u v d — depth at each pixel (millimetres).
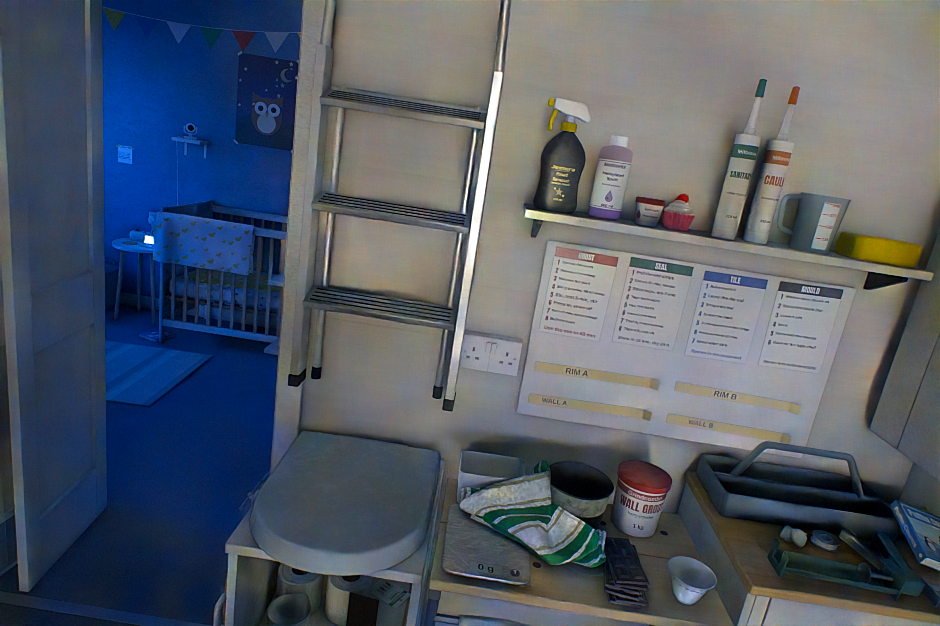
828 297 1404
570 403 1502
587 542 1203
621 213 1391
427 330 1486
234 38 4049
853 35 1274
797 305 1412
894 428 1357
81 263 1927
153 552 2107
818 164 1343
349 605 1365
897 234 1373
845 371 1461
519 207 1399
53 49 1656
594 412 1507
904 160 1332
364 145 1381
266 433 3019
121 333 4000
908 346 1353
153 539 2170
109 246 4459
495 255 1431
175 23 4043
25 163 1604
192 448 2785
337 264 1455
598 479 1370
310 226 1324
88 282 1963
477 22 1304
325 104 1243
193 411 3124
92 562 2020
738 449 1526
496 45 1239
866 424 1492
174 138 4099
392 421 1553
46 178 1698
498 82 1234
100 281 2035
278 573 1412
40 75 1617
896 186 1347
